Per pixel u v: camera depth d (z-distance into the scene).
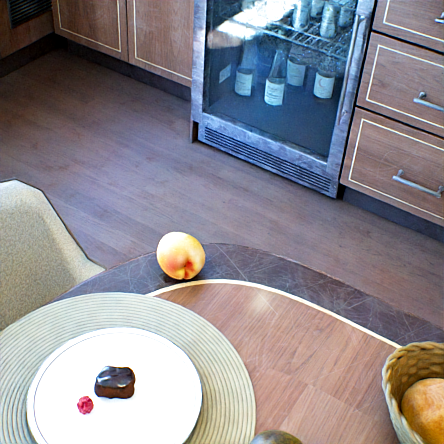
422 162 2.069
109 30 2.743
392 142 2.089
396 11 1.862
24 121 2.644
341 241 2.246
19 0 2.730
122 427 0.854
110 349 0.936
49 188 2.363
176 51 2.609
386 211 2.324
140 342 0.943
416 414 0.845
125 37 2.715
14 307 1.192
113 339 0.944
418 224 2.280
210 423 0.872
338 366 0.951
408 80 1.951
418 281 2.132
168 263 1.016
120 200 2.336
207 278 1.059
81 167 2.456
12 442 0.839
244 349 0.964
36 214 1.110
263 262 1.091
